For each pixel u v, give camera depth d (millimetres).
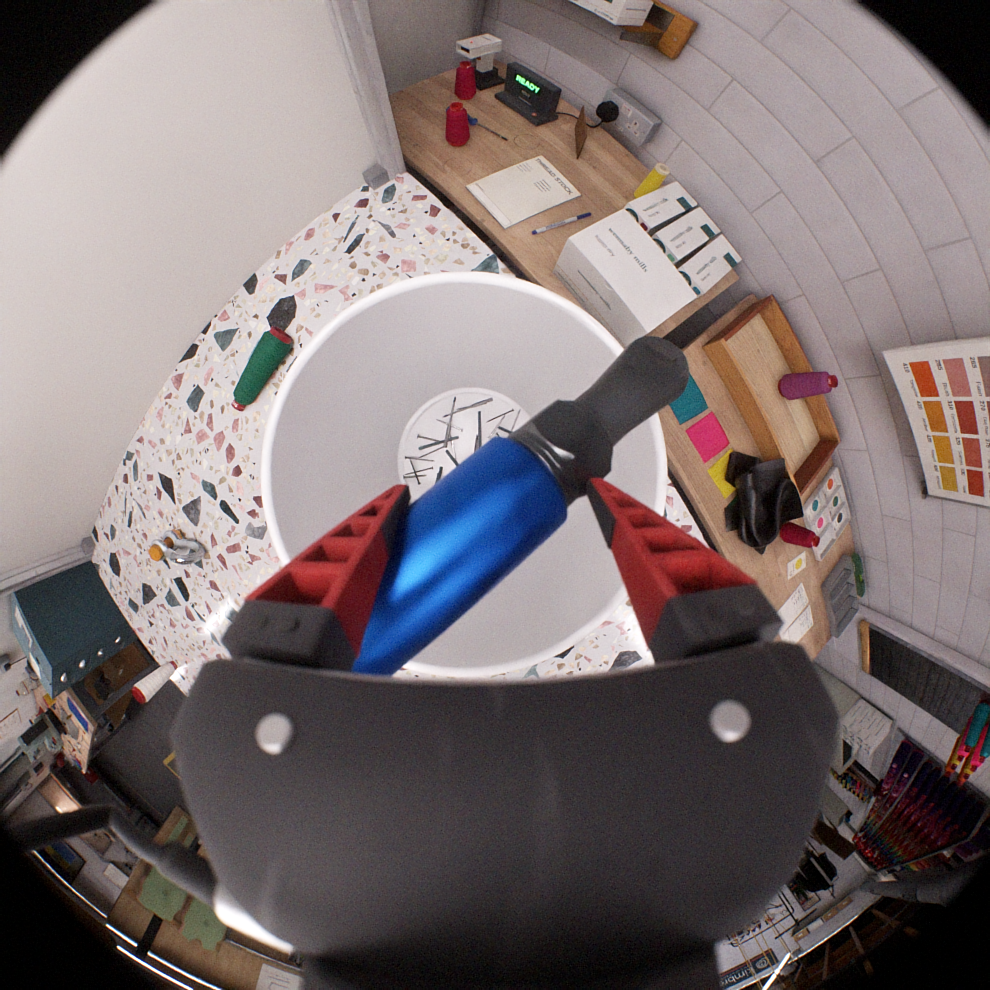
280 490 229
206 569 571
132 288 272
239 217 350
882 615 737
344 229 501
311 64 168
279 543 220
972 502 276
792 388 618
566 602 294
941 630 444
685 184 542
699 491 693
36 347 149
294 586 75
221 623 590
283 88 182
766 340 652
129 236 199
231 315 502
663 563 74
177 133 132
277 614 58
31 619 441
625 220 470
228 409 532
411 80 507
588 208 582
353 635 69
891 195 170
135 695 431
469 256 534
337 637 62
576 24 269
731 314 641
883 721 803
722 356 606
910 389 326
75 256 134
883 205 198
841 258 359
